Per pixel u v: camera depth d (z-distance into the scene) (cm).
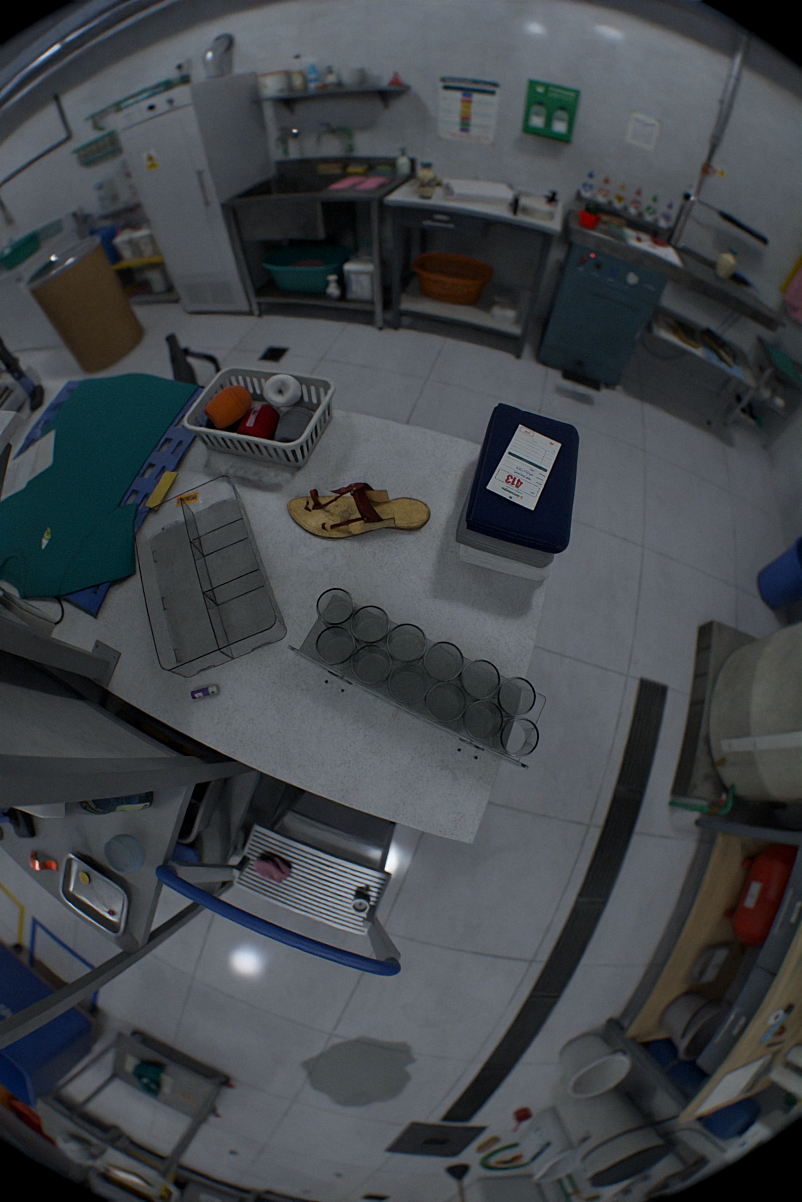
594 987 101.2
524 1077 83.4
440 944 114.9
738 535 168.6
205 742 60.5
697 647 148.5
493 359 207.7
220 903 46.6
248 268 192.2
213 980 106.8
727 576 160.9
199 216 154.9
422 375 202.7
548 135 102.4
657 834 124.4
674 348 198.0
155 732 92.7
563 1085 74.0
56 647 50.6
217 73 78.9
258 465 78.0
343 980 109.5
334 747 60.3
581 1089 63.7
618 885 118.5
